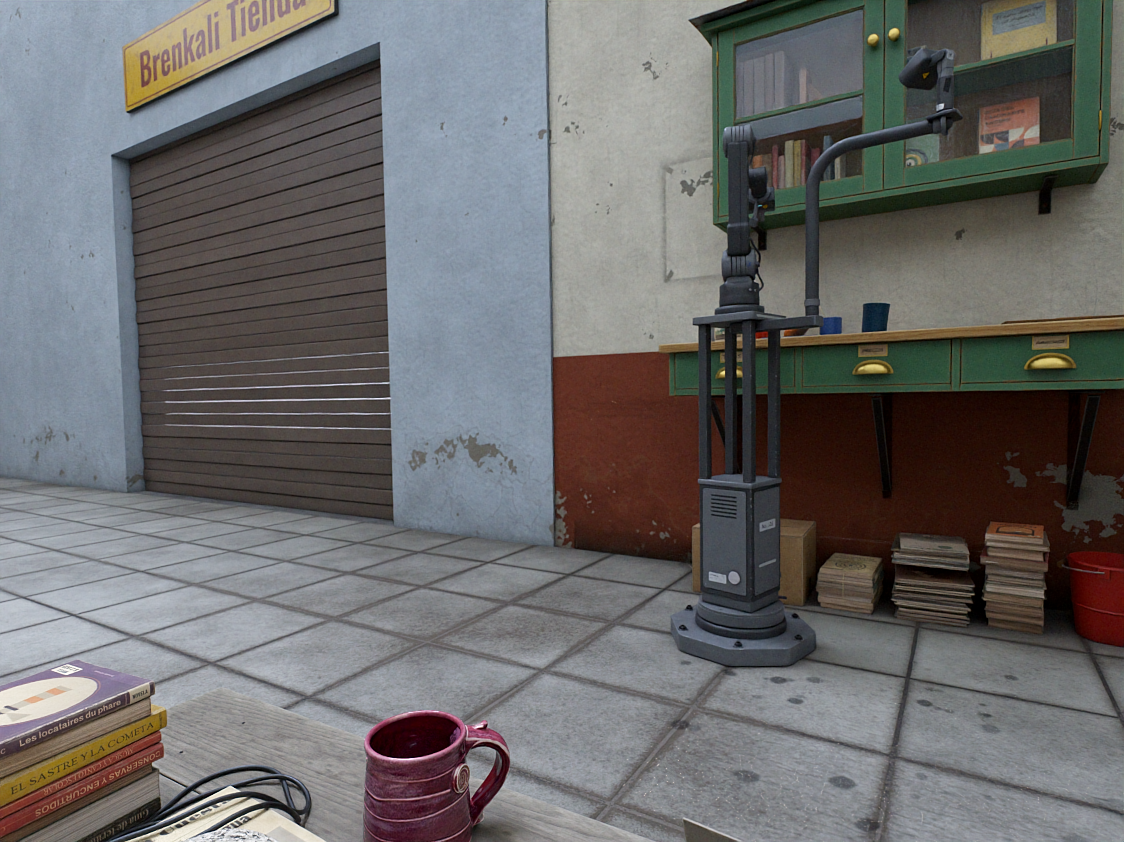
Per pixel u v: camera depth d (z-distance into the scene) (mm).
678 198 2657
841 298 2356
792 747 1289
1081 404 2009
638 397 2787
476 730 617
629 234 2778
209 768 732
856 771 1204
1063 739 1303
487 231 3144
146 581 2562
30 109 5644
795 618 1880
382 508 3800
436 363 3356
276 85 3918
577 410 2948
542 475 3047
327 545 3144
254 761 744
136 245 5071
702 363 1809
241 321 4424
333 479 4013
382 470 3773
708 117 2576
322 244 3959
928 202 2149
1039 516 2078
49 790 565
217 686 1607
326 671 1686
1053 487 2055
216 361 4586
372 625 2023
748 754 1267
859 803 1111
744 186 1715
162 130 4581
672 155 2661
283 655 1796
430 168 3312
